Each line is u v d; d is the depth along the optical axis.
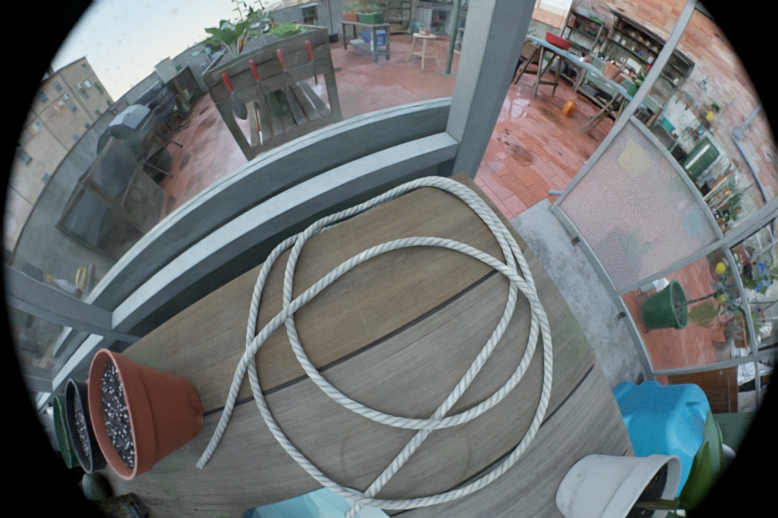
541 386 0.119
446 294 0.150
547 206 1.198
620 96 1.040
